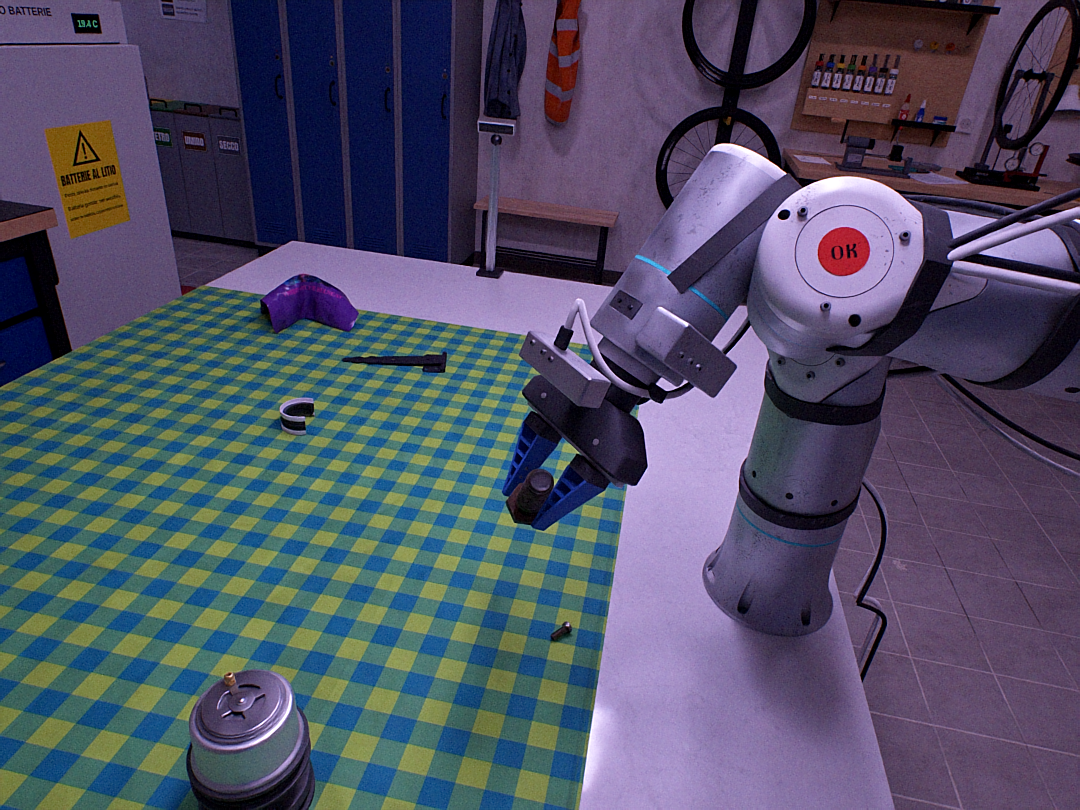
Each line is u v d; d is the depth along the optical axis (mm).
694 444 1166
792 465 727
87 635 717
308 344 1367
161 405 1121
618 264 4251
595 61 3766
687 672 746
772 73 3524
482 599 812
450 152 3640
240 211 4145
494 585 833
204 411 1116
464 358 1375
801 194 432
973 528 2371
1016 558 2246
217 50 4109
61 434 1025
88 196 2040
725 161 561
